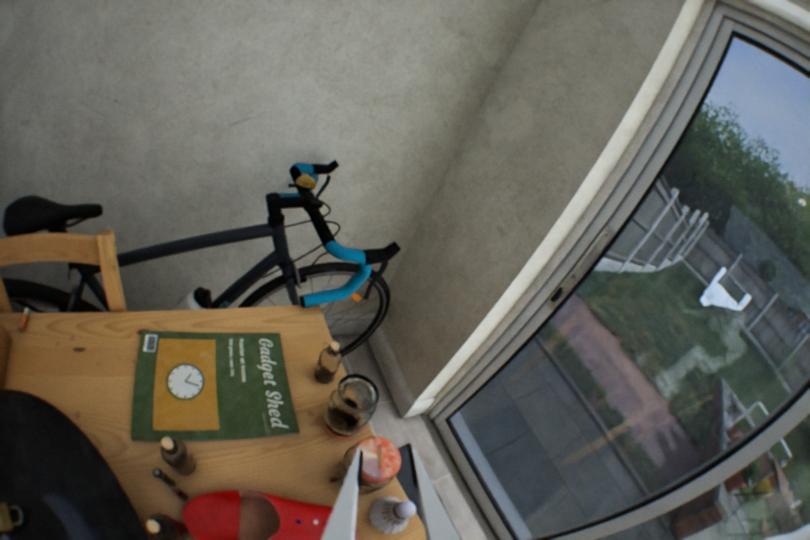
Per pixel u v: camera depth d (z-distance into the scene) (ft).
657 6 1.375
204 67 1.676
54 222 0.828
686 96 1.680
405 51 2.429
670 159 1.953
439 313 3.761
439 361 3.726
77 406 0.678
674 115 1.800
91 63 0.926
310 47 2.036
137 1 0.859
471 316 3.311
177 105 1.755
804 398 0.832
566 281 2.801
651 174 2.083
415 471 0.499
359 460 0.521
